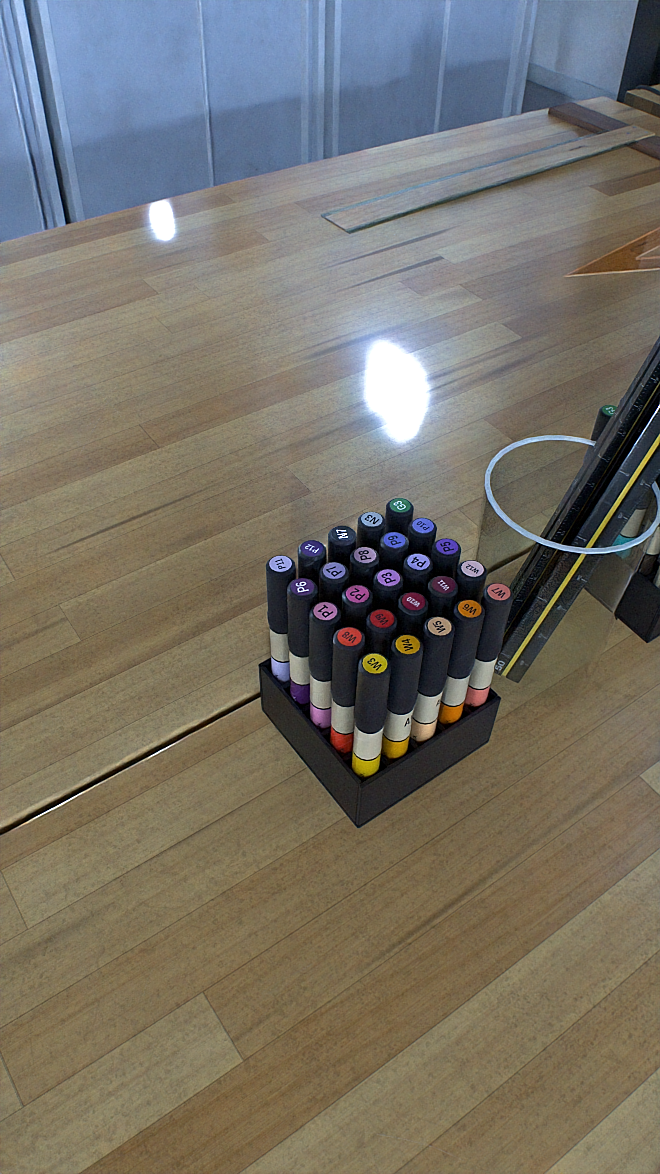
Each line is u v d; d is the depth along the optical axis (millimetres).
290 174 1191
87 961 460
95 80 2100
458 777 543
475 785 539
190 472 742
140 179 2335
